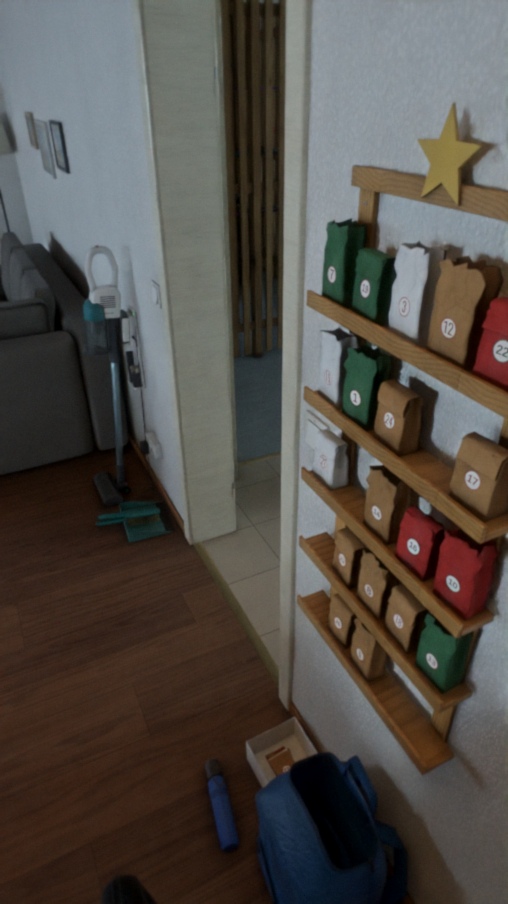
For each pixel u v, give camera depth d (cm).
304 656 171.5
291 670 183.6
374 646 117.1
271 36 340.7
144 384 273.1
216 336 219.7
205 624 225.5
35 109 363.7
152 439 277.7
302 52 98.2
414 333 81.9
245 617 227.8
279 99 359.6
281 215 396.0
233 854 158.2
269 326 433.3
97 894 150.8
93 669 208.8
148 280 224.8
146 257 219.5
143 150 191.8
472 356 75.7
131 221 226.2
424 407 94.4
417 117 80.6
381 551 100.7
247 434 346.7
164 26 165.7
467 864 117.0
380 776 144.1
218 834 160.0
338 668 151.2
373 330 87.2
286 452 143.9
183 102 177.1
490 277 70.9
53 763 180.1
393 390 90.8
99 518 268.8
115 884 67.9
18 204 538.4
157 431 274.7
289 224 115.8
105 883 152.9
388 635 109.4
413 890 142.9
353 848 147.5
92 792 172.5
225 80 341.0
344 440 117.6
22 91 393.3
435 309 77.0
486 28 67.7
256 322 426.9
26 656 213.9
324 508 135.9
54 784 174.6
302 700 182.5
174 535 270.1
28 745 185.1
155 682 204.0
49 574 249.6
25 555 259.8
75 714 194.0
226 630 222.9
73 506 289.6
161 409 256.9
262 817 141.2
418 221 85.3
